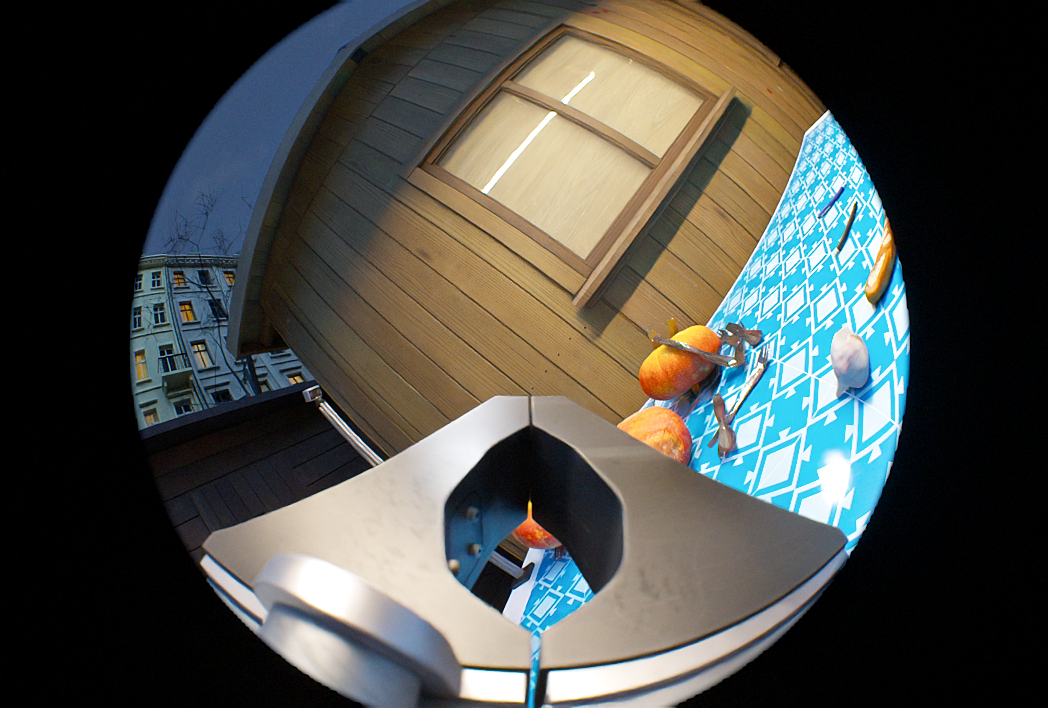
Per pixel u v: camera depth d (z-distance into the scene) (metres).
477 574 0.057
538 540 0.556
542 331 1.052
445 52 1.015
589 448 0.062
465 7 0.960
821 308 0.329
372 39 0.989
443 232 1.091
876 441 0.122
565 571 0.540
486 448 0.063
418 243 1.111
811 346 0.321
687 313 0.953
